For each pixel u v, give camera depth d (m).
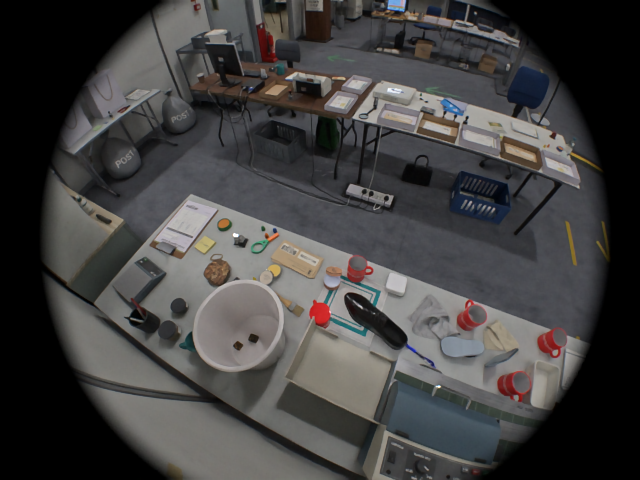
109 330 0.947
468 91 3.961
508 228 2.281
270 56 4.702
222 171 2.784
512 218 2.352
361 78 2.385
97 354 0.569
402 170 2.753
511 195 2.534
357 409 0.768
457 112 2.025
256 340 0.929
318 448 0.744
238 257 1.162
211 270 1.073
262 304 0.923
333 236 2.250
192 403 0.724
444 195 2.530
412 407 0.596
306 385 0.812
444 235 2.242
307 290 1.064
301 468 0.644
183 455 0.365
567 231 2.253
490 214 2.309
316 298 1.043
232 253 1.174
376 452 0.548
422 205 2.453
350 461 0.720
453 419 0.574
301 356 0.842
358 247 2.180
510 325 0.956
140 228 2.334
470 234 2.245
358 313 0.952
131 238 1.306
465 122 1.897
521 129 1.918
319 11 4.915
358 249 2.168
